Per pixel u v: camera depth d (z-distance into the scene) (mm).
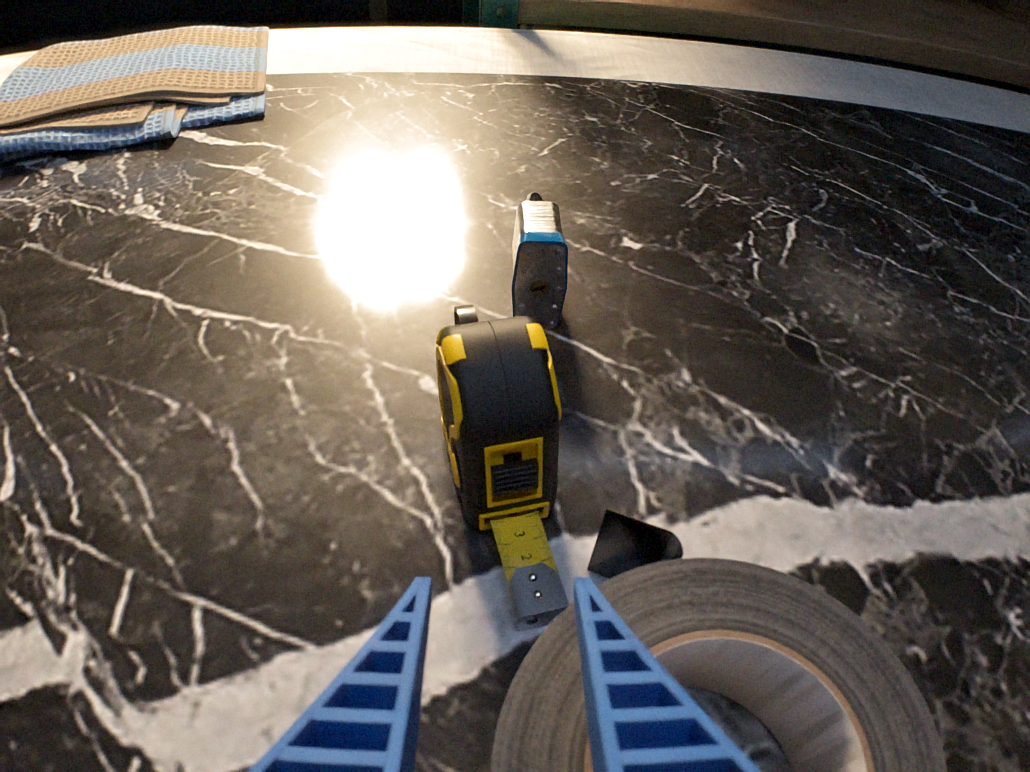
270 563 242
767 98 554
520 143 466
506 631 231
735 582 195
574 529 260
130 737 194
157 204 399
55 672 205
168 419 285
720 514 268
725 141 489
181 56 512
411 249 375
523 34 623
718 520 266
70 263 356
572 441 290
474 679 218
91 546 240
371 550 249
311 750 112
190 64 505
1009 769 195
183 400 293
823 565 253
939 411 313
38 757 184
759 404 310
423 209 403
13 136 428
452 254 374
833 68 631
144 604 226
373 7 998
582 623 151
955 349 345
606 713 123
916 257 404
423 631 149
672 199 426
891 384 324
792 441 295
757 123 517
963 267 401
